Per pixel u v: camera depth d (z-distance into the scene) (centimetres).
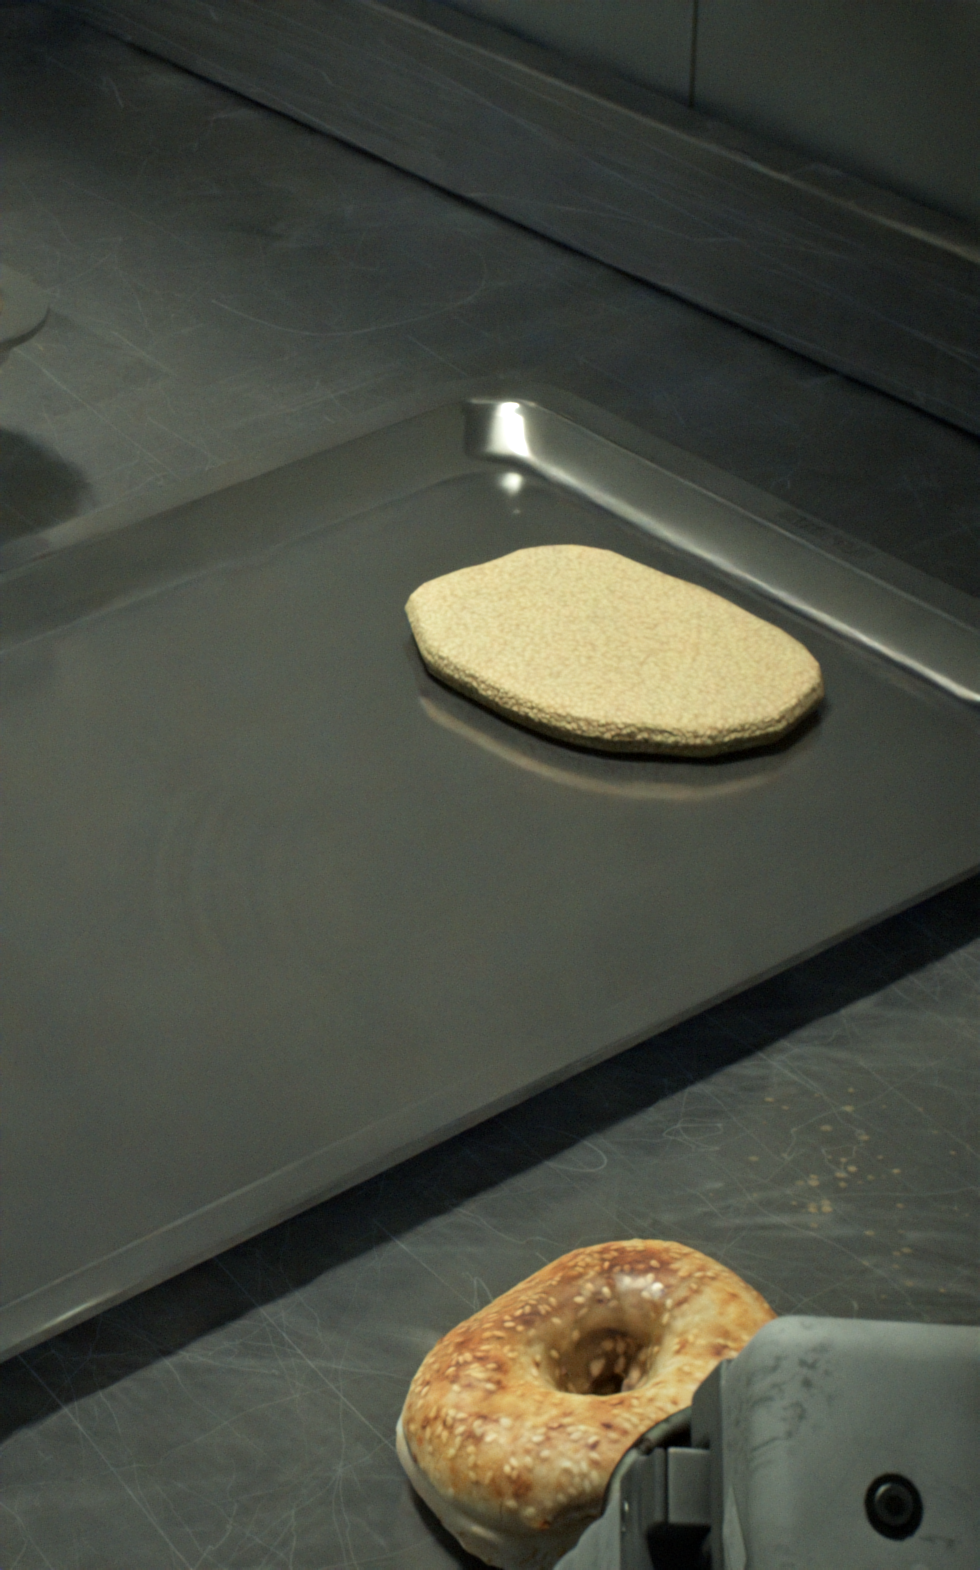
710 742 123.8
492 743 125.6
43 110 171.8
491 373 149.0
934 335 143.7
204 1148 108.0
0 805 123.2
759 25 151.4
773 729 124.4
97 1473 97.7
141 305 154.8
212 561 135.9
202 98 172.5
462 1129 106.1
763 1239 104.8
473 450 141.9
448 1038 112.1
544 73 156.8
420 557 136.0
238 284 156.2
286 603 133.5
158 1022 113.1
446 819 121.8
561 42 160.5
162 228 161.0
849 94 148.6
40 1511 96.6
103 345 151.8
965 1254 104.1
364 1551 95.1
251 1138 108.4
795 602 132.3
